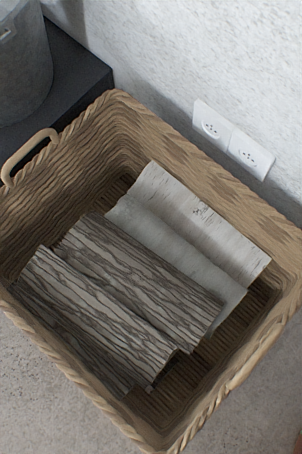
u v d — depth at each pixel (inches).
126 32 33.17
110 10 32.47
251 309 41.61
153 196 39.15
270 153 31.54
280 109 27.24
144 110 34.37
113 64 38.54
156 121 34.19
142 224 36.22
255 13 22.96
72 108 38.29
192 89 32.59
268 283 40.94
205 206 38.16
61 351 31.94
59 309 32.95
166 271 34.18
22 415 39.73
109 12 32.77
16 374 40.72
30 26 30.94
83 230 34.56
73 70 38.97
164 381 39.85
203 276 35.38
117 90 35.01
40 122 37.60
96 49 38.70
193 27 27.28
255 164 33.40
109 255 33.92
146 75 35.88
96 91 39.43
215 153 37.47
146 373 31.65
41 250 33.41
